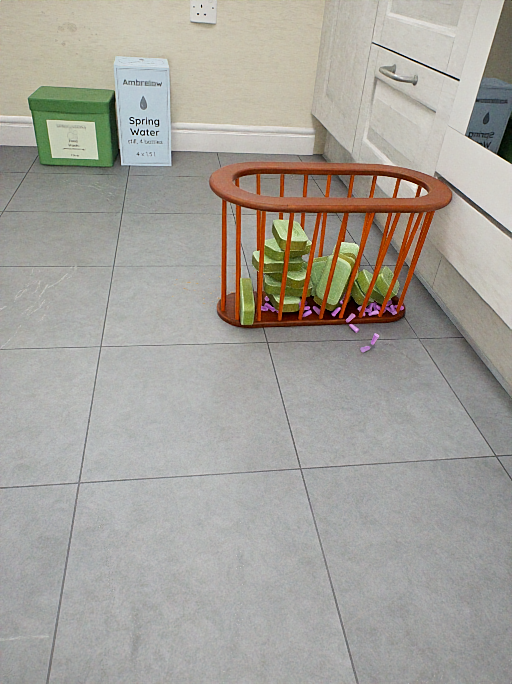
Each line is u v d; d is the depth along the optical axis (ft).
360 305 3.627
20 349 3.032
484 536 2.237
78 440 2.507
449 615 1.949
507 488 2.459
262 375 2.999
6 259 3.869
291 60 5.940
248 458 2.493
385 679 1.757
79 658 1.742
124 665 1.734
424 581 2.052
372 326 3.496
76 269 3.824
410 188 3.721
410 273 3.378
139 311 3.439
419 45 3.537
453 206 3.161
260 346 3.224
